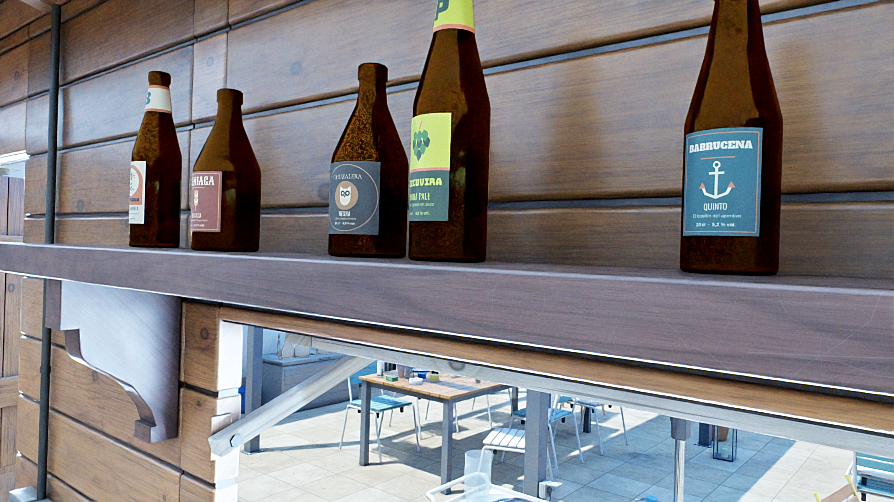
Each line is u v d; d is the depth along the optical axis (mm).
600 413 7402
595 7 526
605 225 517
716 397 459
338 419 6798
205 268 541
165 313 920
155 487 980
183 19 953
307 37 766
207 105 906
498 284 349
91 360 844
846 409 408
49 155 1232
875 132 401
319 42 751
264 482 4941
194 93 929
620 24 512
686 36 485
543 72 556
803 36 428
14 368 2195
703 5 471
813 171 423
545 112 554
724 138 356
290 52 786
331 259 442
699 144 366
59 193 1245
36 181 1324
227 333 892
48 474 1261
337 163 551
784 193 438
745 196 352
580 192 531
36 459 1294
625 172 506
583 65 531
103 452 1098
